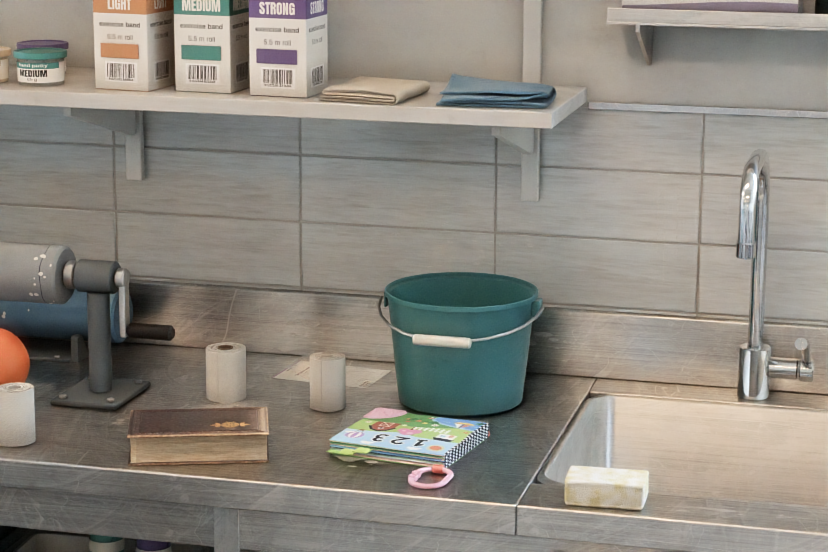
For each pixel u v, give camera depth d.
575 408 2.823
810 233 2.869
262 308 3.086
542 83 2.919
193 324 3.122
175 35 2.812
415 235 3.021
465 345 2.711
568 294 2.980
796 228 2.873
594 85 2.901
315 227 3.058
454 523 2.452
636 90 2.887
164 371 2.998
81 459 2.589
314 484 2.497
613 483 2.409
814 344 2.881
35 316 3.055
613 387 2.927
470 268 3.010
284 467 2.562
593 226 2.948
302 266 3.078
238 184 3.074
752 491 2.867
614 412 2.893
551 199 2.955
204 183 3.088
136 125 3.075
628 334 2.948
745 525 2.362
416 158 2.994
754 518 2.385
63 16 3.086
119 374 2.981
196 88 2.819
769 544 2.356
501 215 2.979
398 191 3.012
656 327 2.935
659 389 2.918
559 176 2.944
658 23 2.706
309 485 2.494
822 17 2.650
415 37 2.952
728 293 2.918
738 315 2.924
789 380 2.902
